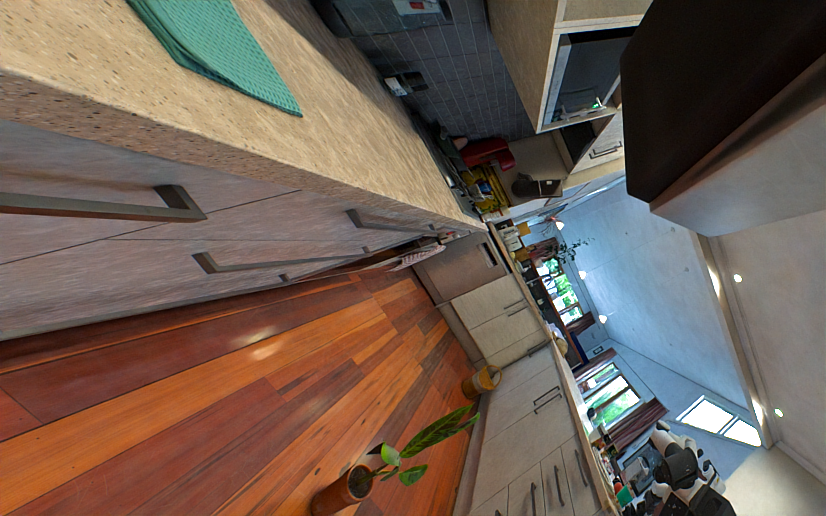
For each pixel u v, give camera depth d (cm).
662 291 616.9
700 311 537.9
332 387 126.0
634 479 178.3
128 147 18.8
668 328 673.7
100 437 63.4
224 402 87.3
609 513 124.7
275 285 83.9
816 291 230.2
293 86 36.0
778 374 326.4
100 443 63.0
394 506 126.7
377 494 121.6
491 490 159.4
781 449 381.2
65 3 15.8
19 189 21.5
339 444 116.2
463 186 149.3
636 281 694.8
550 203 363.3
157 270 47.0
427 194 78.4
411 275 263.9
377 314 184.1
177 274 52.5
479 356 306.1
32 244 28.3
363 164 45.4
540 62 69.9
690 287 528.3
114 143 18.1
